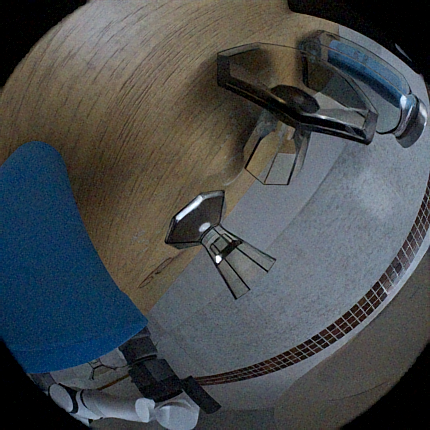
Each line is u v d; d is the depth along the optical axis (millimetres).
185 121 109
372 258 190
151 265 243
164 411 75
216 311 355
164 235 209
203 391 143
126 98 64
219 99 112
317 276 249
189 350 404
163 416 65
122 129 78
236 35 62
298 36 77
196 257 385
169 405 89
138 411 69
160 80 69
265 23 55
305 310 253
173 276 378
